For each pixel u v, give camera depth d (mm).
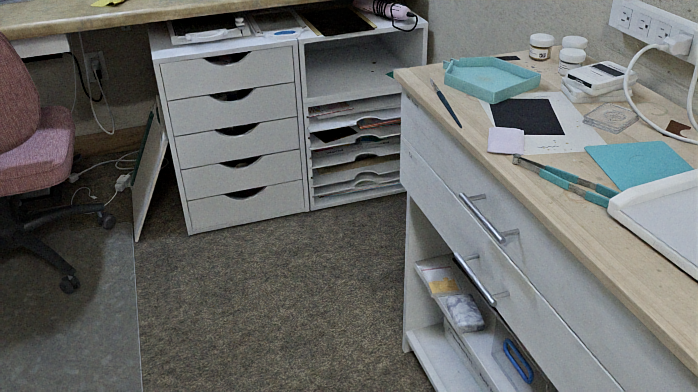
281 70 1827
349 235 2007
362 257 1911
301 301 1754
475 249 1019
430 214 1180
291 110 1904
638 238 732
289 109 1900
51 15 1659
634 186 822
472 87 1068
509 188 849
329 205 2132
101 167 2416
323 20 1924
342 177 2115
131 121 2483
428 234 1398
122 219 2116
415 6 2018
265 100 1860
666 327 611
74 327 1689
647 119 957
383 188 2198
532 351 899
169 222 2094
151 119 2141
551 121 989
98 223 2053
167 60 1705
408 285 1462
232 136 1895
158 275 1864
